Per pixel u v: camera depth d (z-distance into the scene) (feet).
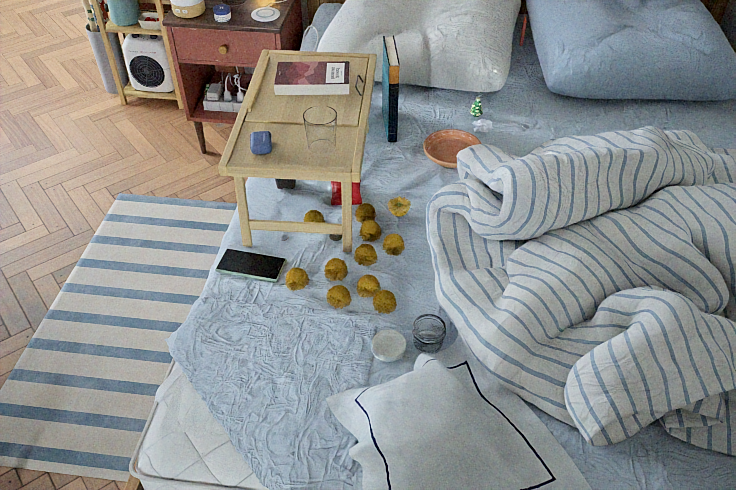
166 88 9.844
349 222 5.124
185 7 7.705
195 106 8.849
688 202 4.555
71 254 7.826
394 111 6.083
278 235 5.456
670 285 4.463
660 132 5.225
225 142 9.349
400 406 3.980
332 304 4.898
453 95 6.899
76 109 9.922
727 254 4.340
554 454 4.100
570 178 4.603
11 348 6.885
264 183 5.916
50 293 7.406
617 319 4.261
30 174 8.860
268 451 4.109
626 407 3.876
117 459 6.012
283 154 4.925
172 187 8.671
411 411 3.952
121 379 6.604
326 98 5.420
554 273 4.423
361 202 5.683
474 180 5.203
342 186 4.933
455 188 5.222
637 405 3.892
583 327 4.384
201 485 4.055
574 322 4.465
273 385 4.435
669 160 4.812
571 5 7.157
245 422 4.247
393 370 4.539
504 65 6.628
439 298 4.739
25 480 5.888
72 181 8.758
